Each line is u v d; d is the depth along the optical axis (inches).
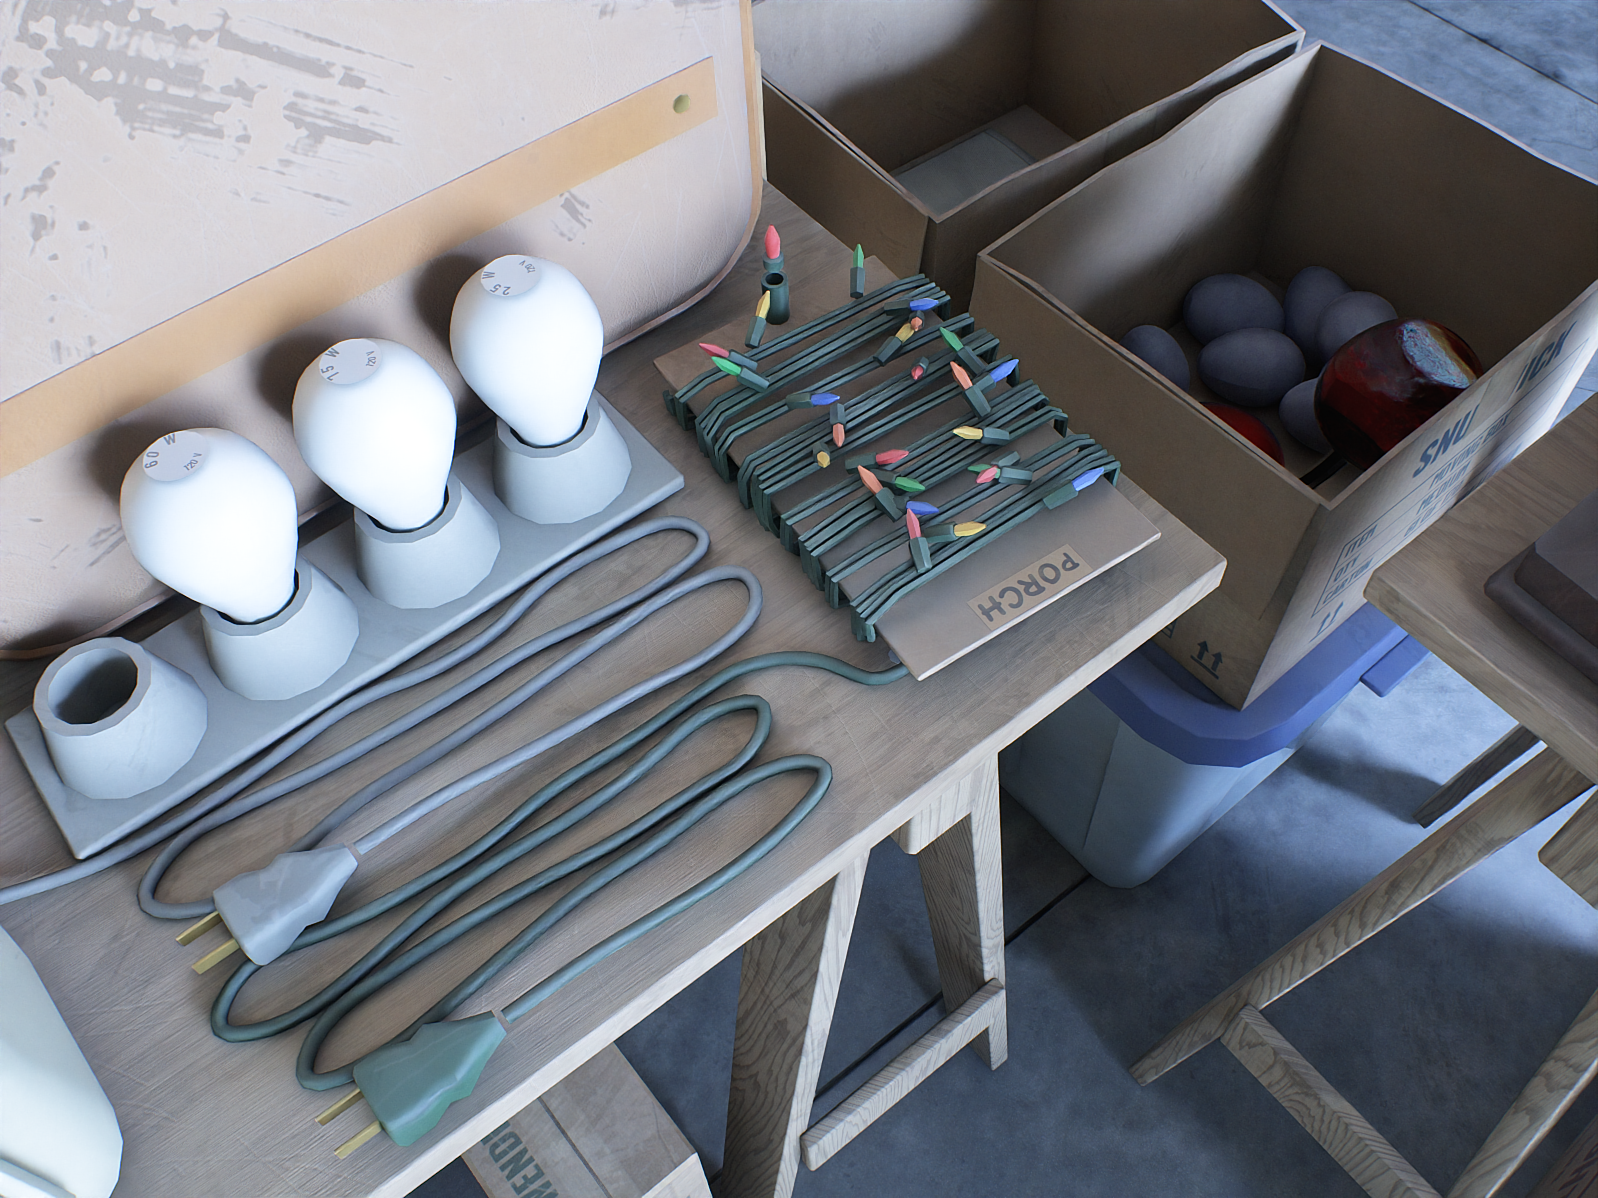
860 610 20.85
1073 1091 46.88
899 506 21.45
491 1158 32.61
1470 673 21.68
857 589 21.46
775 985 29.67
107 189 17.02
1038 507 21.70
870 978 49.32
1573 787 22.85
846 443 22.56
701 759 20.66
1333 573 32.97
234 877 18.90
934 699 21.13
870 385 23.88
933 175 48.36
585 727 20.79
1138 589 22.18
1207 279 42.39
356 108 18.48
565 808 20.26
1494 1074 46.75
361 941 19.18
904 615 21.17
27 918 19.49
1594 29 80.26
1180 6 42.35
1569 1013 47.84
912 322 23.29
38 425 18.48
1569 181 35.20
